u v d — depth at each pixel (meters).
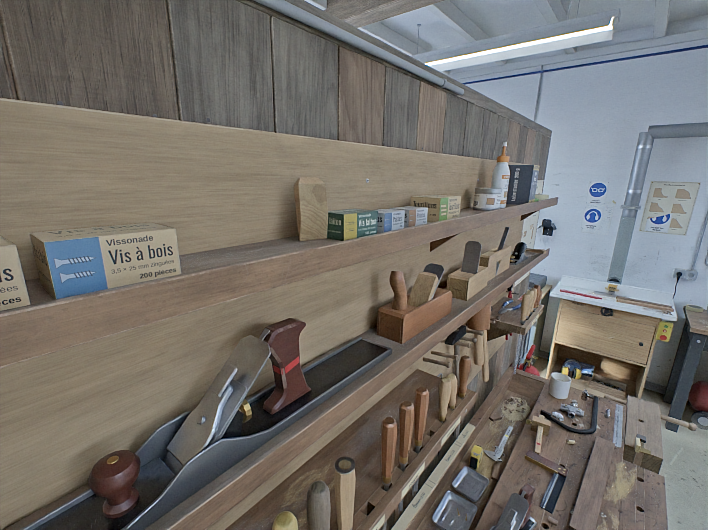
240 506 0.548
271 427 0.434
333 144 0.565
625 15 2.520
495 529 0.955
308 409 0.481
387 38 2.794
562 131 3.172
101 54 0.346
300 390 0.498
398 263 0.795
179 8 0.393
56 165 0.305
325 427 0.470
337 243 0.422
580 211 3.204
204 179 0.409
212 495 0.344
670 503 2.031
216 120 0.448
